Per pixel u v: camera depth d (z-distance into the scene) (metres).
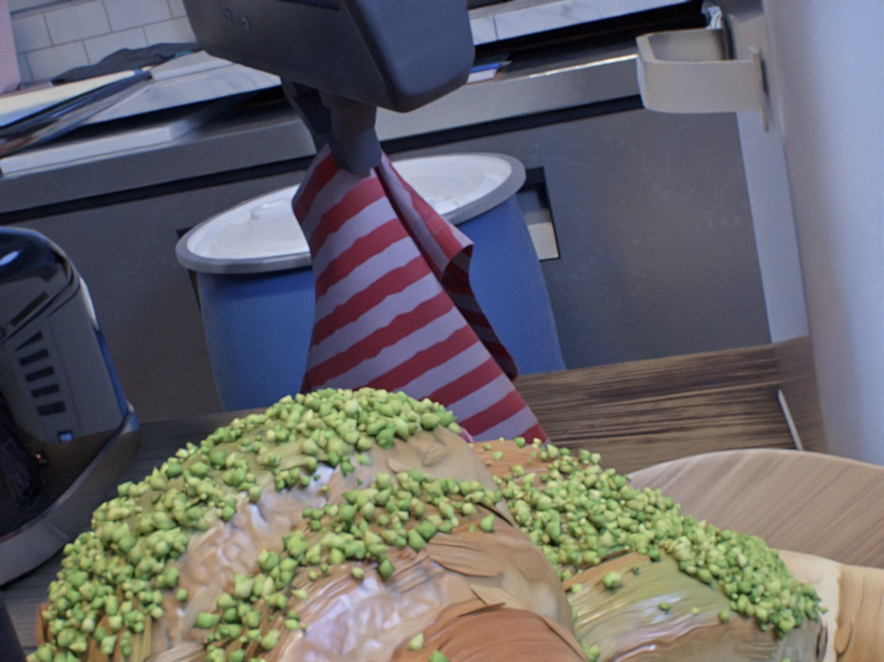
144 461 0.739
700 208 1.742
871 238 0.403
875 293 0.410
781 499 0.330
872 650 0.226
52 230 1.981
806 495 0.326
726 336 1.804
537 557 0.173
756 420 0.607
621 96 1.704
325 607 0.152
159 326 2.005
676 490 0.346
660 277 1.792
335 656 0.150
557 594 0.176
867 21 0.378
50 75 2.740
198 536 0.165
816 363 0.440
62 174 1.935
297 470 0.169
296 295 1.379
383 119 1.789
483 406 0.566
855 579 0.238
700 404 0.639
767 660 0.196
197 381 2.029
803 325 0.454
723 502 0.340
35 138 0.506
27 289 0.630
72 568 0.197
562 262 1.816
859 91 0.386
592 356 1.862
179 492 0.173
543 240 1.828
